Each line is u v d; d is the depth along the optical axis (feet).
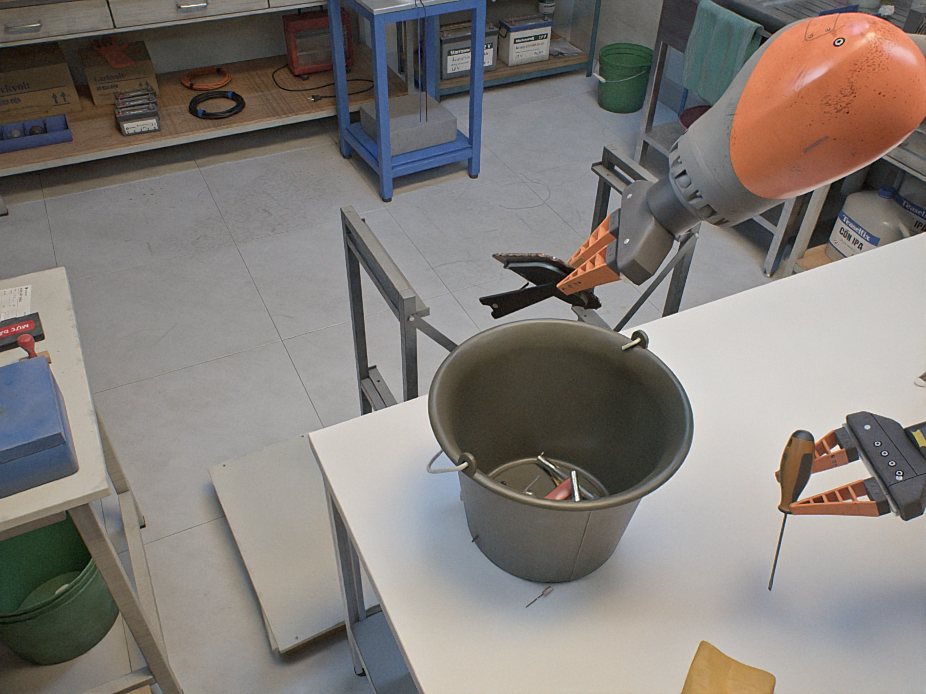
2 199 9.839
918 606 3.378
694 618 3.311
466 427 3.519
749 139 2.141
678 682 3.107
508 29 12.520
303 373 7.908
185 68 11.890
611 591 3.396
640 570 3.476
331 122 12.017
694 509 3.728
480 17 9.395
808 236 8.402
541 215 10.182
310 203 10.287
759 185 2.204
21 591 5.950
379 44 8.954
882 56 1.921
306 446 6.768
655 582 3.434
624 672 3.132
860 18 1.983
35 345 4.495
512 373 3.600
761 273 9.325
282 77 11.619
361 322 5.288
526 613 3.311
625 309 8.771
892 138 2.016
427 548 3.538
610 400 3.582
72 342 4.520
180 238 9.631
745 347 4.599
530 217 10.142
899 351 4.599
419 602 3.339
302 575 5.838
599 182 5.550
